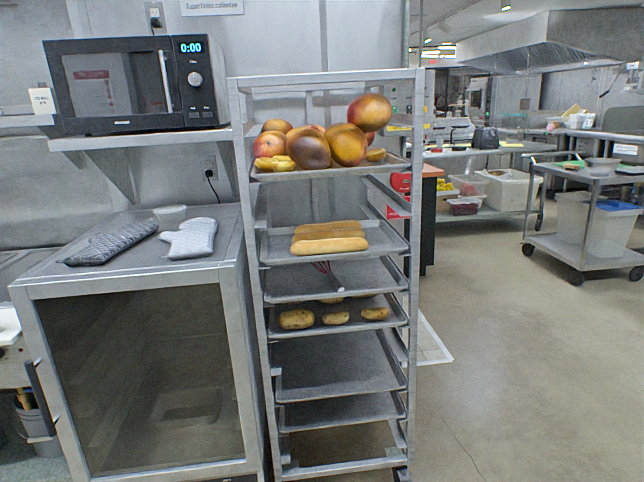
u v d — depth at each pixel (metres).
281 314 1.335
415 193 1.171
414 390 1.402
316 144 1.157
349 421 1.450
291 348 1.680
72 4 1.528
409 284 1.277
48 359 1.107
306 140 1.156
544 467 1.647
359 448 1.786
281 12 1.611
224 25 1.604
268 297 1.270
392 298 1.465
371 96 1.208
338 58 1.688
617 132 4.697
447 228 4.656
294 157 1.189
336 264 1.522
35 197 1.736
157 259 1.149
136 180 1.759
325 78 1.045
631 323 2.604
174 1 1.560
